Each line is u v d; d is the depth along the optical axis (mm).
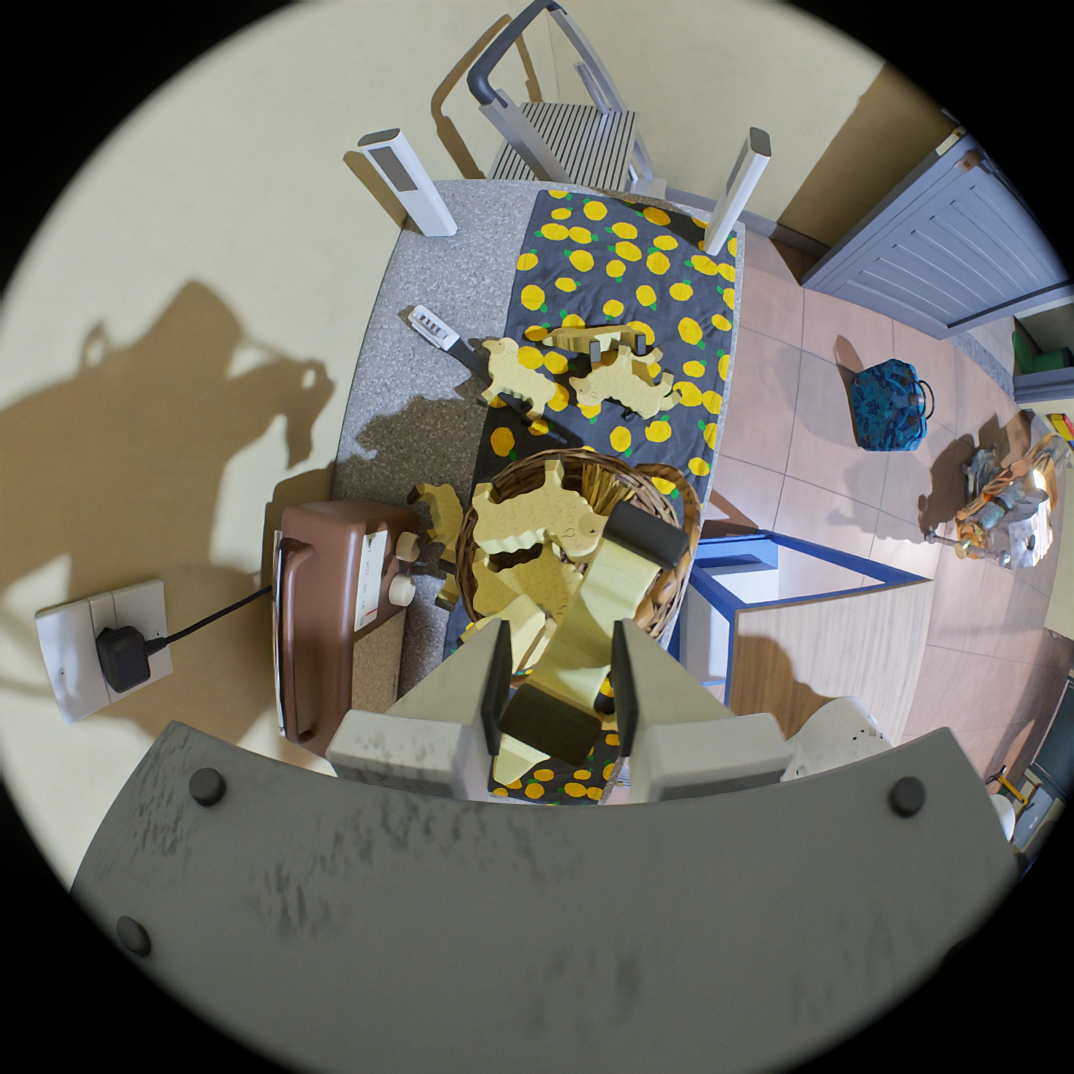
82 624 123
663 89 516
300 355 308
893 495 1099
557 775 430
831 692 460
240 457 272
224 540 272
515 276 366
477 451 395
